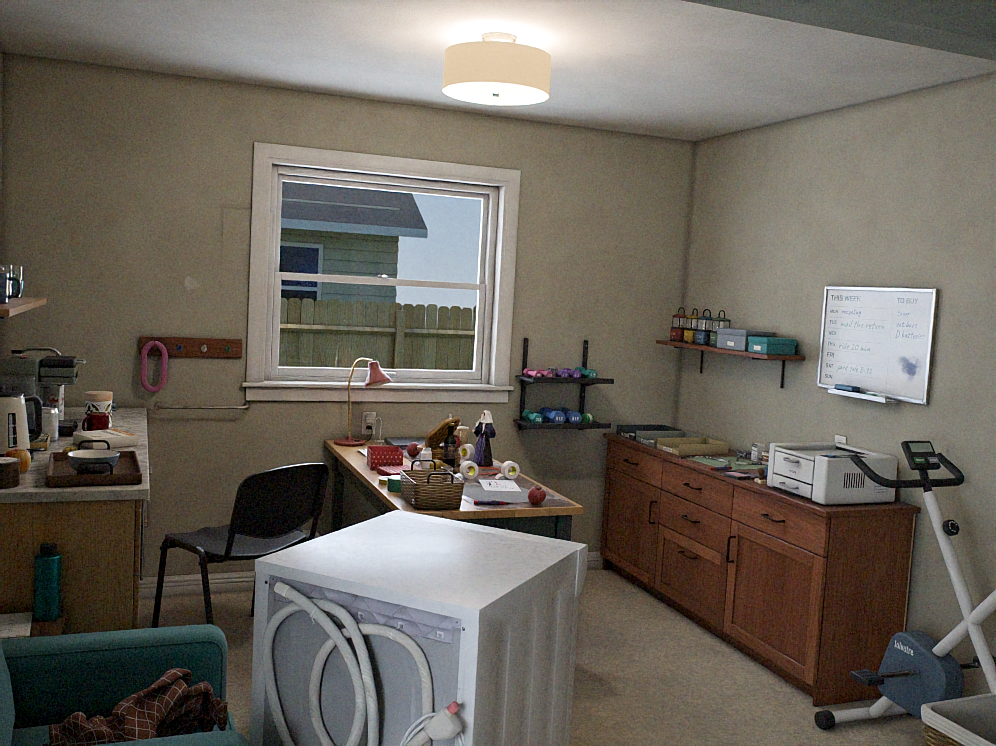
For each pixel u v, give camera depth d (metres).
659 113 4.524
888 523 3.660
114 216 4.222
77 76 4.115
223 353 4.433
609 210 5.121
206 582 3.614
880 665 3.714
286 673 2.203
